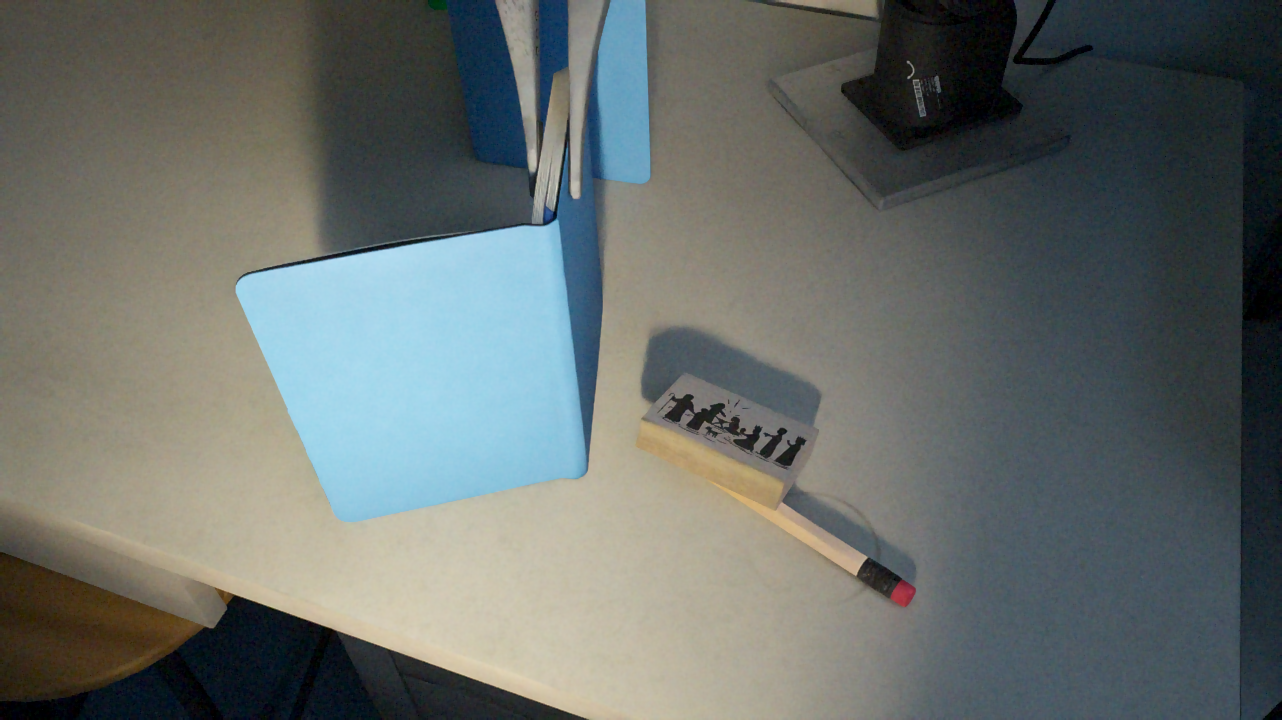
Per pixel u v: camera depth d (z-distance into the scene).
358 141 0.773
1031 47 0.821
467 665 0.512
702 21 0.862
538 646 0.508
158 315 0.664
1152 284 0.650
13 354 0.646
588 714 0.502
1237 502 0.547
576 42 0.457
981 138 0.731
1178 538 0.534
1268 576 0.728
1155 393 0.595
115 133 0.791
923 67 0.699
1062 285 0.653
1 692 0.804
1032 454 0.571
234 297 0.672
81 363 0.639
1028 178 0.720
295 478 0.578
